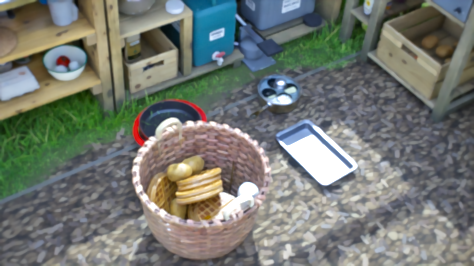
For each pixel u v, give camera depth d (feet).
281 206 8.655
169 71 9.798
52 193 8.581
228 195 8.228
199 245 7.483
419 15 10.548
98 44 8.554
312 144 9.461
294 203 8.703
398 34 9.965
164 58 9.562
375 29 10.369
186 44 9.565
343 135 9.639
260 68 10.537
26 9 8.569
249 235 8.303
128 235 8.195
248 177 8.315
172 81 9.898
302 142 9.477
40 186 8.648
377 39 11.297
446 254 8.279
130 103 9.680
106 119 9.450
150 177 8.180
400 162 9.331
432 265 8.152
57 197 8.541
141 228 8.280
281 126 9.693
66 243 8.059
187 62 9.820
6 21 8.369
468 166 9.355
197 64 10.119
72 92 8.823
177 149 8.330
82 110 9.278
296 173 9.070
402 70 10.178
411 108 10.134
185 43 9.540
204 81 10.285
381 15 10.216
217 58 10.134
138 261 7.942
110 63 8.984
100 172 8.876
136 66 9.343
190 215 8.162
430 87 9.797
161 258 7.990
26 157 8.947
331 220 8.535
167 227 7.341
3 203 8.423
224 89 10.183
